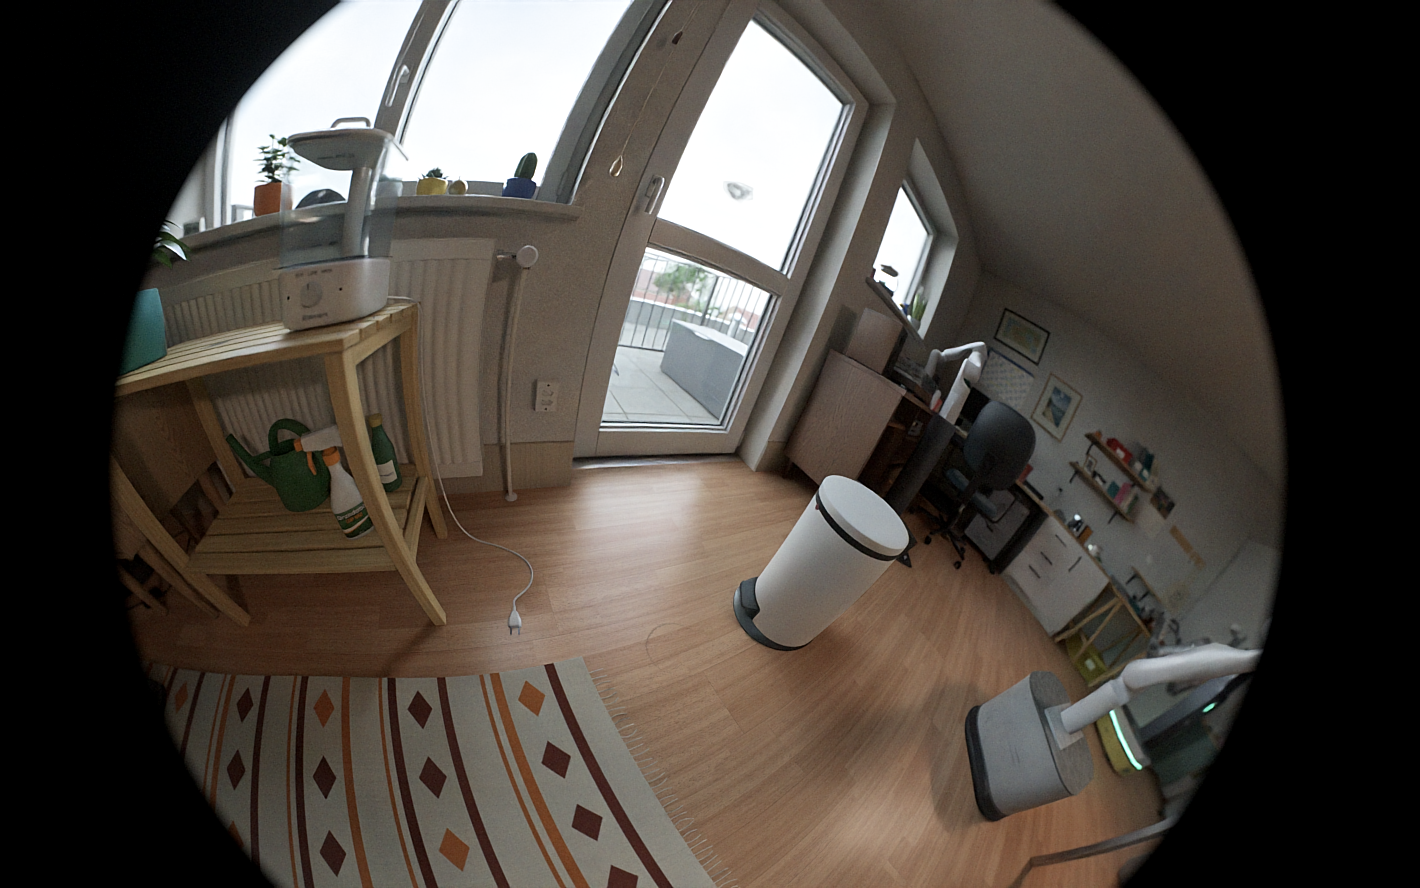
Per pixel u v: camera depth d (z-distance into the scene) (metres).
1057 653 0.830
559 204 0.422
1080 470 1.037
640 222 0.676
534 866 0.131
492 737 0.311
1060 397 1.217
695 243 0.801
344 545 0.260
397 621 0.377
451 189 0.269
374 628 0.326
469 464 0.634
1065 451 1.234
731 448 1.550
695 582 0.842
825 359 1.281
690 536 0.996
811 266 1.081
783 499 1.386
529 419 0.788
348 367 0.154
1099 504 0.909
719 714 0.524
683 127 0.476
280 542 0.153
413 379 0.380
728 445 1.524
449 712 0.303
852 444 1.175
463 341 0.462
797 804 0.341
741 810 0.326
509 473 0.793
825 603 0.605
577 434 1.057
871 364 1.068
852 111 0.502
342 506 0.245
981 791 0.247
